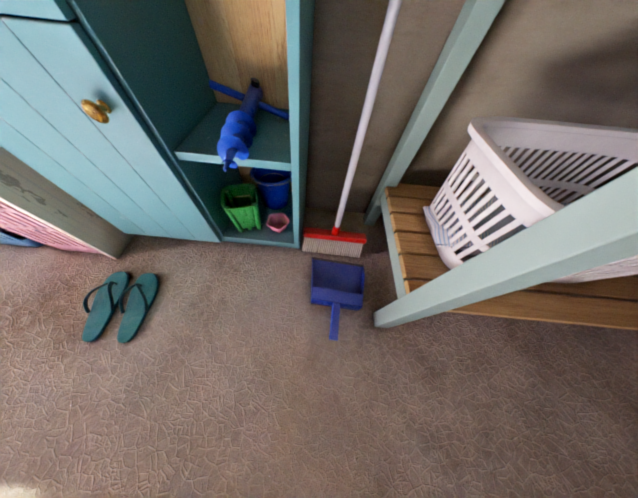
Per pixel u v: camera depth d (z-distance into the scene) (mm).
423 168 689
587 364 612
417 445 482
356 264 761
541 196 271
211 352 566
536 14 376
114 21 270
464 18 349
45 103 313
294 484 434
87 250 695
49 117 333
